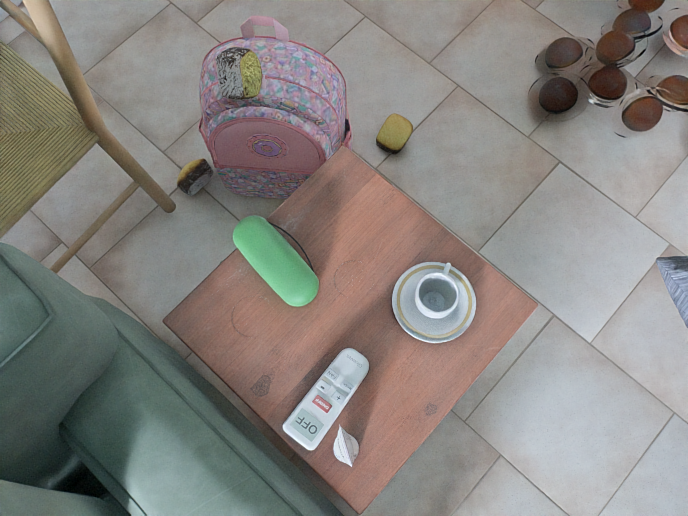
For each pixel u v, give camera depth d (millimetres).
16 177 1136
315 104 1287
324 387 884
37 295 725
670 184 1617
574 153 1647
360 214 991
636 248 1563
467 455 1412
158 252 1570
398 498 1384
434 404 898
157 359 921
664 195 1608
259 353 923
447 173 1632
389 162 1643
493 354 920
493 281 955
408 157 1647
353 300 947
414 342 927
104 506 882
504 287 952
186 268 1556
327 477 868
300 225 986
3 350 701
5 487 680
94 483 1112
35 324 713
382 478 867
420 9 1795
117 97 1711
